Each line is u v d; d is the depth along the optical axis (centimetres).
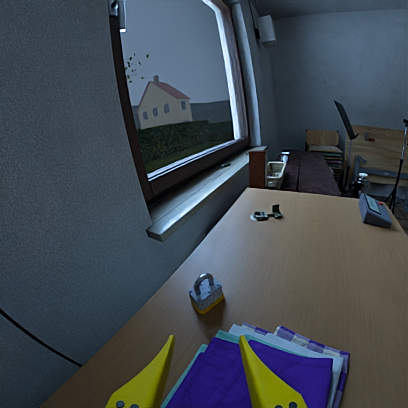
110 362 12.8
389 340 8.5
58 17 14.3
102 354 13.6
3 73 11.4
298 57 157.4
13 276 16.5
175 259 56.1
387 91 112.9
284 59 168.1
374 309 12.5
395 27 68.7
